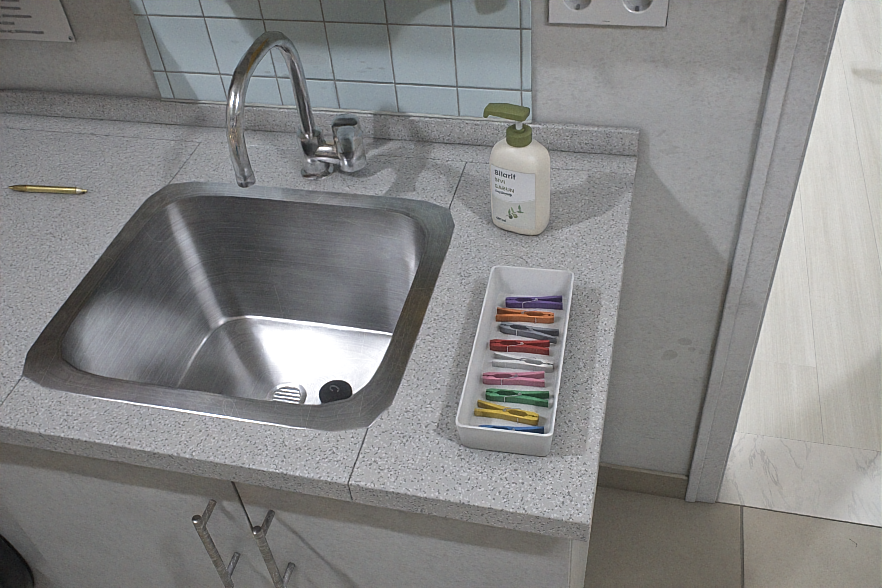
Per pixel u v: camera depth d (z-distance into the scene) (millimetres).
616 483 1922
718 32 1177
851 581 1736
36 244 1287
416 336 1082
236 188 1347
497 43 1259
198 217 1363
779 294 2337
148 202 1339
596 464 924
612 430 1813
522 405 986
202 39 1378
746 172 1315
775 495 1892
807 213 2573
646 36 1205
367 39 1306
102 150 1463
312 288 1412
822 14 1119
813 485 1902
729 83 1223
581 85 1281
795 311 2287
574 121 1326
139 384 1060
